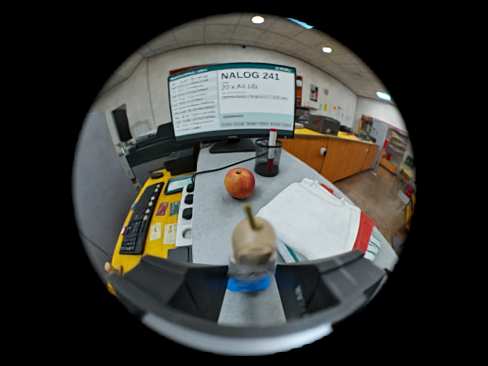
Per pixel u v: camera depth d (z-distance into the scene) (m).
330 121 0.958
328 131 1.036
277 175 0.336
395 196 1.189
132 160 0.609
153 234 0.314
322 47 0.887
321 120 0.950
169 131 0.654
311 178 0.320
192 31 0.660
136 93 1.317
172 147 0.688
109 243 0.582
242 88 0.375
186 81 0.333
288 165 0.389
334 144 1.136
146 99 1.533
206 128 0.468
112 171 0.863
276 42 1.198
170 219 0.378
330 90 2.553
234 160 0.427
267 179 0.320
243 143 0.565
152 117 1.898
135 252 0.228
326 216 0.173
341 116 3.360
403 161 1.534
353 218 0.165
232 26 0.712
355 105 3.096
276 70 0.322
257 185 0.299
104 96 0.817
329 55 1.068
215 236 0.184
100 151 0.623
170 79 0.312
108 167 0.786
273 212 0.194
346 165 1.536
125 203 1.070
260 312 0.084
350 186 1.638
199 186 0.302
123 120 1.730
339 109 3.117
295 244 0.137
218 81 0.351
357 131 3.671
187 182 0.567
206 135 0.486
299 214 0.182
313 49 1.094
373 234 0.135
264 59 1.764
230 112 0.434
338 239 0.124
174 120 0.430
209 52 1.395
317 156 1.166
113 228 0.726
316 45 0.901
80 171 0.334
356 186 1.626
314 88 2.470
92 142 0.468
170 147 0.683
